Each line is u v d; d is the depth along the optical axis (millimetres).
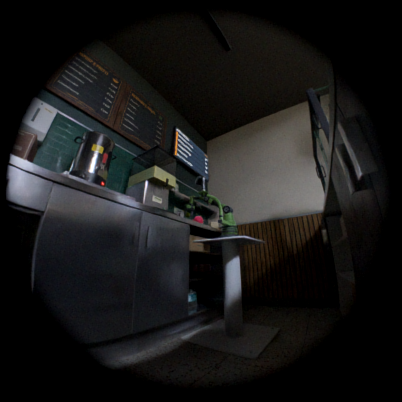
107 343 755
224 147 3221
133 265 928
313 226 2017
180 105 2700
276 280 2067
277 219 2288
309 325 1218
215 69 2138
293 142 2478
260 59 1982
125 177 1706
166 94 2501
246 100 2598
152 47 1847
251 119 2968
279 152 2563
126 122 1807
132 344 865
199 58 1999
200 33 1712
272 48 1832
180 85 2364
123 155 1735
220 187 2991
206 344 1013
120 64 1907
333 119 439
